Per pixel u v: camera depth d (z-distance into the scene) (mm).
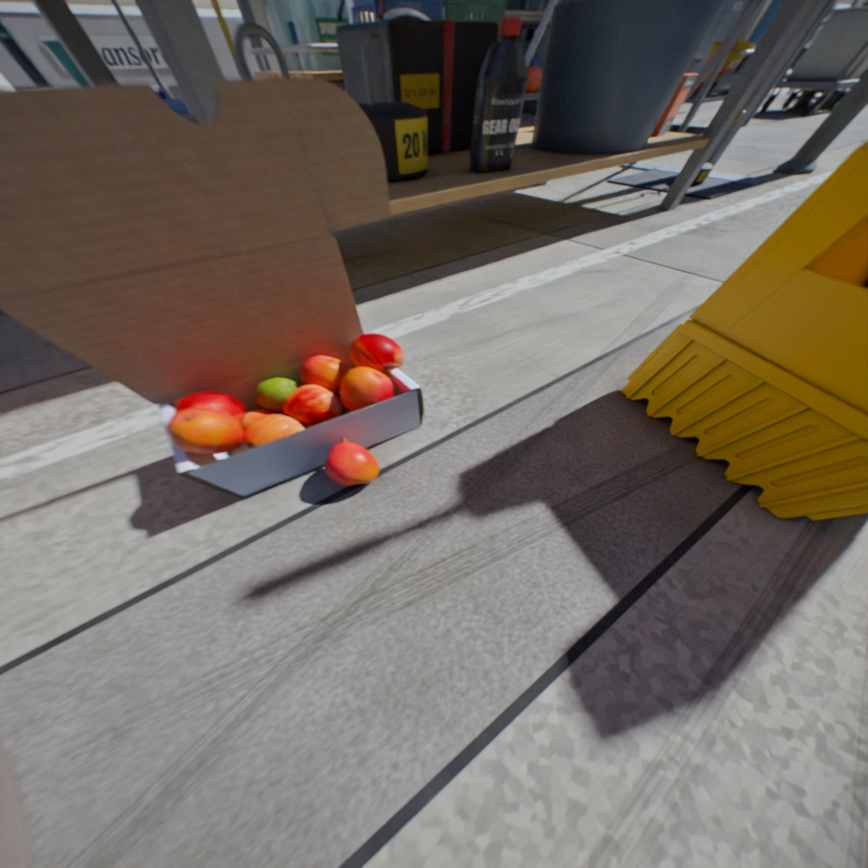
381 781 254
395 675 298
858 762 257
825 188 258
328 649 312
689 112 1982
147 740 272
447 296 771
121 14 1783
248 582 354
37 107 184
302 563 366
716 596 337
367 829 239
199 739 272
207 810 246
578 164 766
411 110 596
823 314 287
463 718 278
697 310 381
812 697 283
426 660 305
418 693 289
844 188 249
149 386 363
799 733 269
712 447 427
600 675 296
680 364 426
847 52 2461
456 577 353
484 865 227
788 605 330
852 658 301
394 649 311
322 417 399
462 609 333
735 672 296
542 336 654
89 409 538
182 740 272
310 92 230
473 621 325
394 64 675
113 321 293
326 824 241
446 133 836
